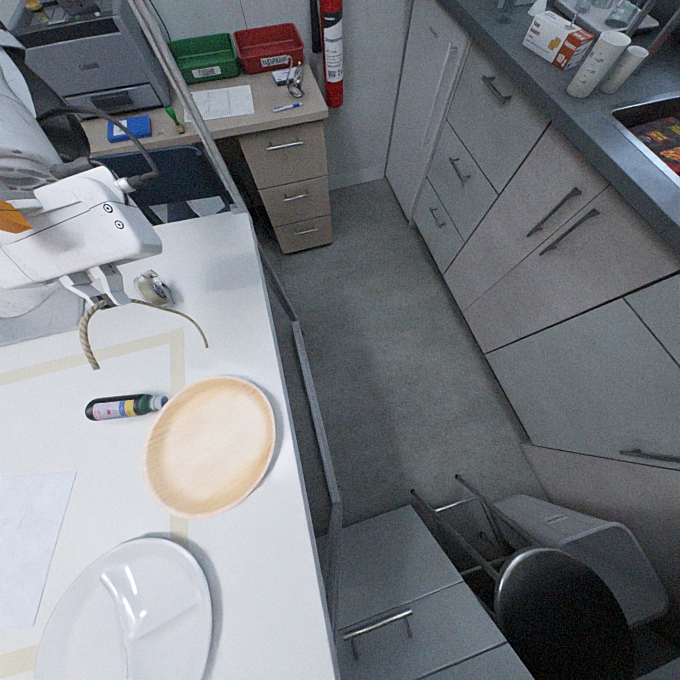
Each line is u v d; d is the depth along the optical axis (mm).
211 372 449
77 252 235
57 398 437
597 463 820
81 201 216
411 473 1131
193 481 385
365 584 635
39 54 717
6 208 202
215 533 364
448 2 843
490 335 1139
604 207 615
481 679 371
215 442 405
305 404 1247
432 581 579
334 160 1604
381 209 1710
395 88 1346
